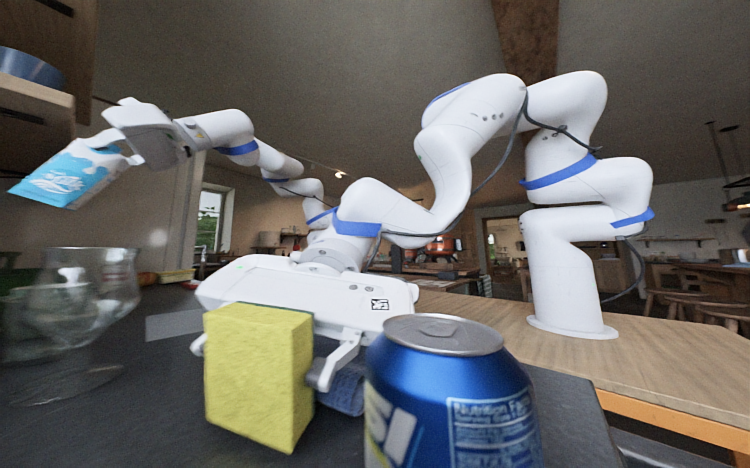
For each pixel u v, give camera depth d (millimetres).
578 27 1213
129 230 902
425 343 87
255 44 1314
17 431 159
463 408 67
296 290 207
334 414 176
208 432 158
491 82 291
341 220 298
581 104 319
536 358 312
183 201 1051
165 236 986
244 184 3471
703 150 2680
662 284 3848
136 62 1440
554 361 303
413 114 1983
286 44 1314
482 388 70
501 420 66
